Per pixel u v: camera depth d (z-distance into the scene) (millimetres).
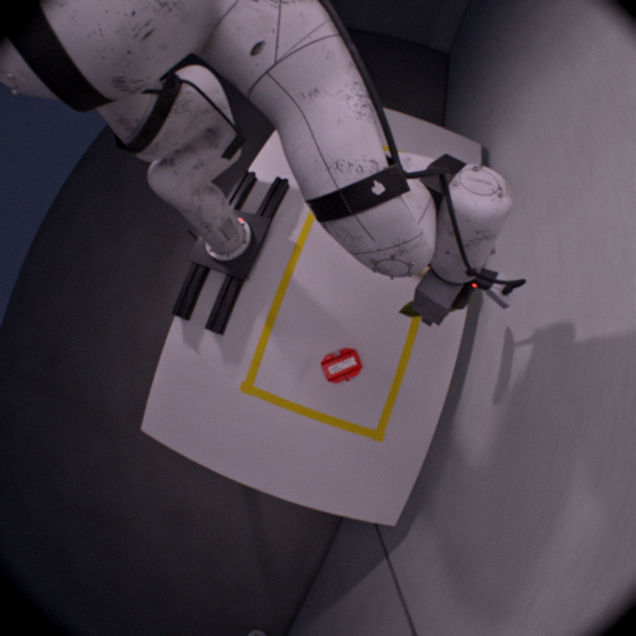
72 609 764
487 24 856
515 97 577
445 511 443
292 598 989
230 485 1153
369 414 582
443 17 1608
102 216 1464
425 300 326
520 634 131
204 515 1102
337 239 200
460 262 253
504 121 659
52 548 896
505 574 214
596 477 176
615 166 229
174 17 57
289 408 580
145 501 1091
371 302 635
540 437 300
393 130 763
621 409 180
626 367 190
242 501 1135
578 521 167
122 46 52
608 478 160
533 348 395
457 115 1324
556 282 369
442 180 189
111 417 1189
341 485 544
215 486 1147
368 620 419
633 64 153
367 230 174
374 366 605
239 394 583
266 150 729
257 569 1035
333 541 1072
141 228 1440
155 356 1280
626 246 215
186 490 1130
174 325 611
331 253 658
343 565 792
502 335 513
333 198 158
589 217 294
